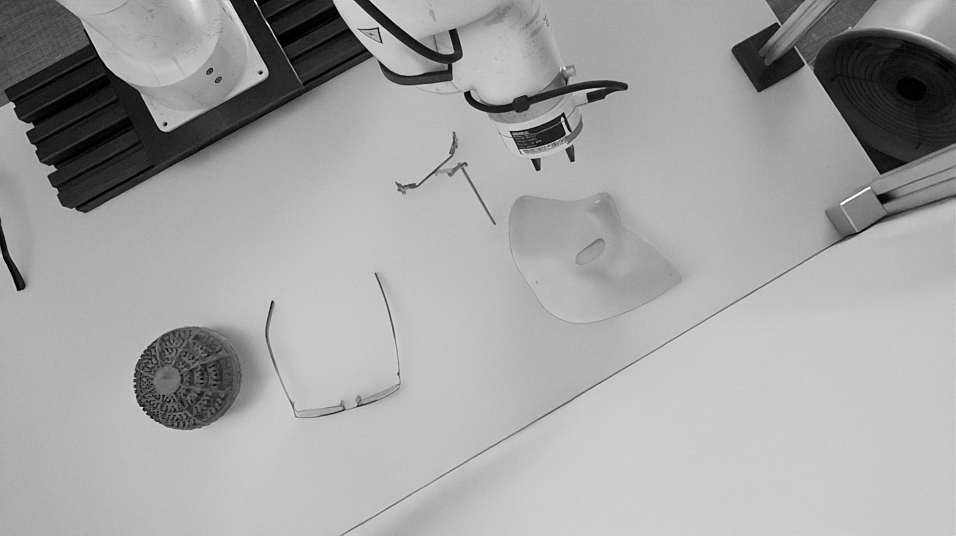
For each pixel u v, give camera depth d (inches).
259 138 29.61
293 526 27.63
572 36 30.22
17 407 28.18
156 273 28.88
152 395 24.79
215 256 28.97
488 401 28.26
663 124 29.74
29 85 28.23
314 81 29.31
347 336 28.57
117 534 27.57
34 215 29.17
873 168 29.52
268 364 28.42
